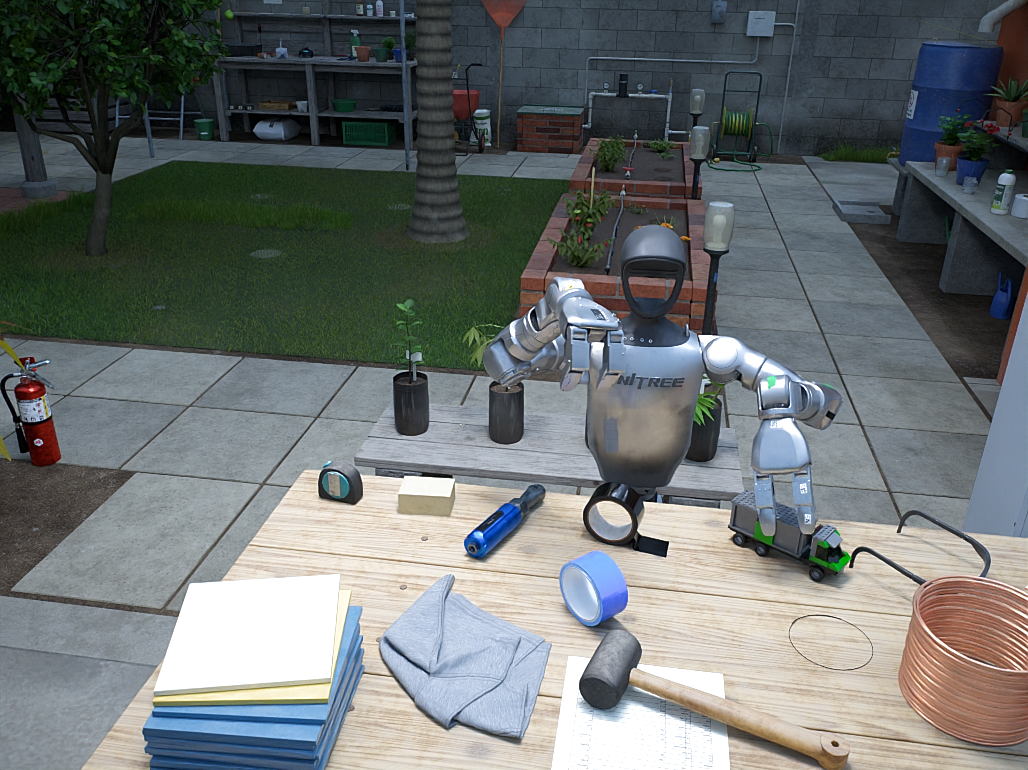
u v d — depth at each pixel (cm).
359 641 115.6
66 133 988.8
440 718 110.0
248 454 343.3
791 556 141.3
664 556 143.4
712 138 956.8
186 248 593.5
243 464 336.3
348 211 692.8
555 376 416.3
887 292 536.4
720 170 867.5
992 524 242.4
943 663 108.3
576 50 940.0
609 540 145.8
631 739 108.9
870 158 916.4
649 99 949.7
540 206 716.2
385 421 273.8
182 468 332.8
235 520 302.8
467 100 899.8
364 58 914.7
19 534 293.1
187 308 489.1
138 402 382.6
